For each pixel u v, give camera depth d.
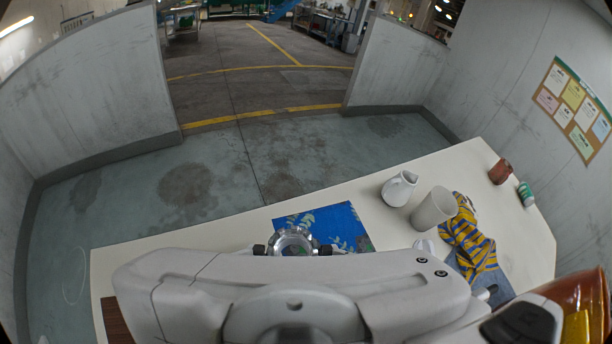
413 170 0.491
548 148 0.987
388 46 1.485
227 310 0.060
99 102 0.752
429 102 2.366
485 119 1.676
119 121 0.937
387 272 0.094
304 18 5.892
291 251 0.299
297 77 2.521
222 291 0.077
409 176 0.368
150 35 0.699
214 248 0.276
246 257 0.114
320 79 2.609
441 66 1.983
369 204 0.390
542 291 0.130
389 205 0.397
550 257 0.340
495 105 1.505
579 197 0.627
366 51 1.455
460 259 0.312
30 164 0.477
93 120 0.792
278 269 0.101
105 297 0.158
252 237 0.303
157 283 0.055
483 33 1.293
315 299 0.060
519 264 0.322
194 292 0.055
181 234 0.276
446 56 1.862
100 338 0.109
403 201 0.360
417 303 0.062
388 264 0.104
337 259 0.116
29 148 0.426
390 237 0.345
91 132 0.829
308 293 0.060
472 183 0.517
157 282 0.055
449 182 0.491
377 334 0.054
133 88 0.858
